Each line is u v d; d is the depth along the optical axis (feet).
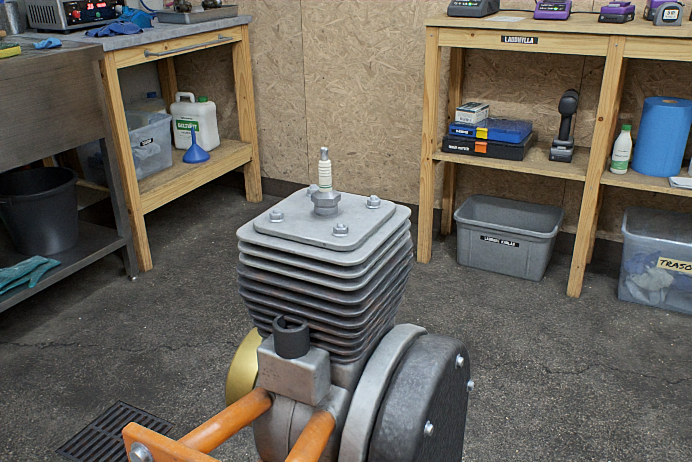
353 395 1.568
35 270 6.578
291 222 1.546
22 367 6.185
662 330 6.567
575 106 6.587
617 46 5.914
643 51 5.838
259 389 1.674
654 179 6.437
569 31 6.027
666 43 5.721
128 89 9.405
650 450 5.044
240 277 1.615
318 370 1.532
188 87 10.155
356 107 8.794
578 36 6.054
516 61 7.474
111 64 6.805
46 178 7.367
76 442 5.273
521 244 7.367
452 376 1.677
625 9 5.918
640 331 6.558
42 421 5.478
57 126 6.211
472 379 5.894
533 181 7.985
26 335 6.693
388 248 1.546
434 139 7.290
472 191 8.459
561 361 6.119
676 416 5.394
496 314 6.902
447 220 8.657
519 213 8.075
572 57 7.154
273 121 9.603
